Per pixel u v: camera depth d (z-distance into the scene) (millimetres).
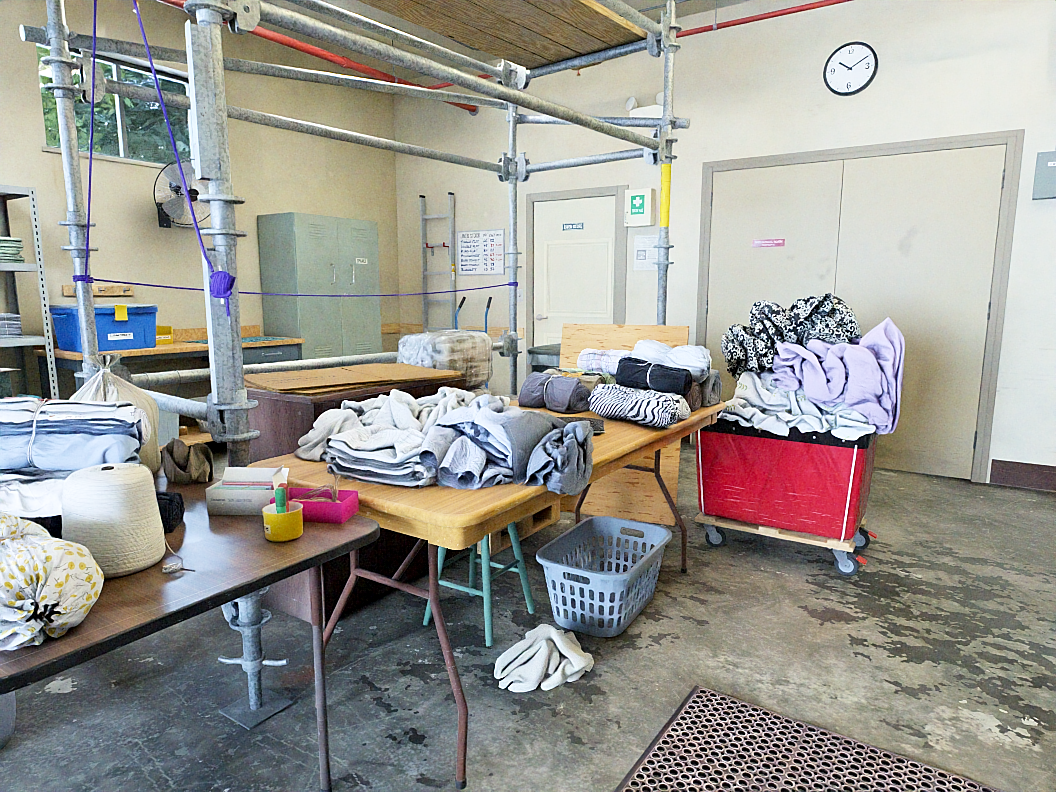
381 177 6708
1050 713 1999
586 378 2817
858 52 4455
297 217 5353
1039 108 4007
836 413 2874
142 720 1959
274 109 5648
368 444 1750
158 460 1879
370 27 3325
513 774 1743
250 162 5507
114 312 4235
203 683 2143
